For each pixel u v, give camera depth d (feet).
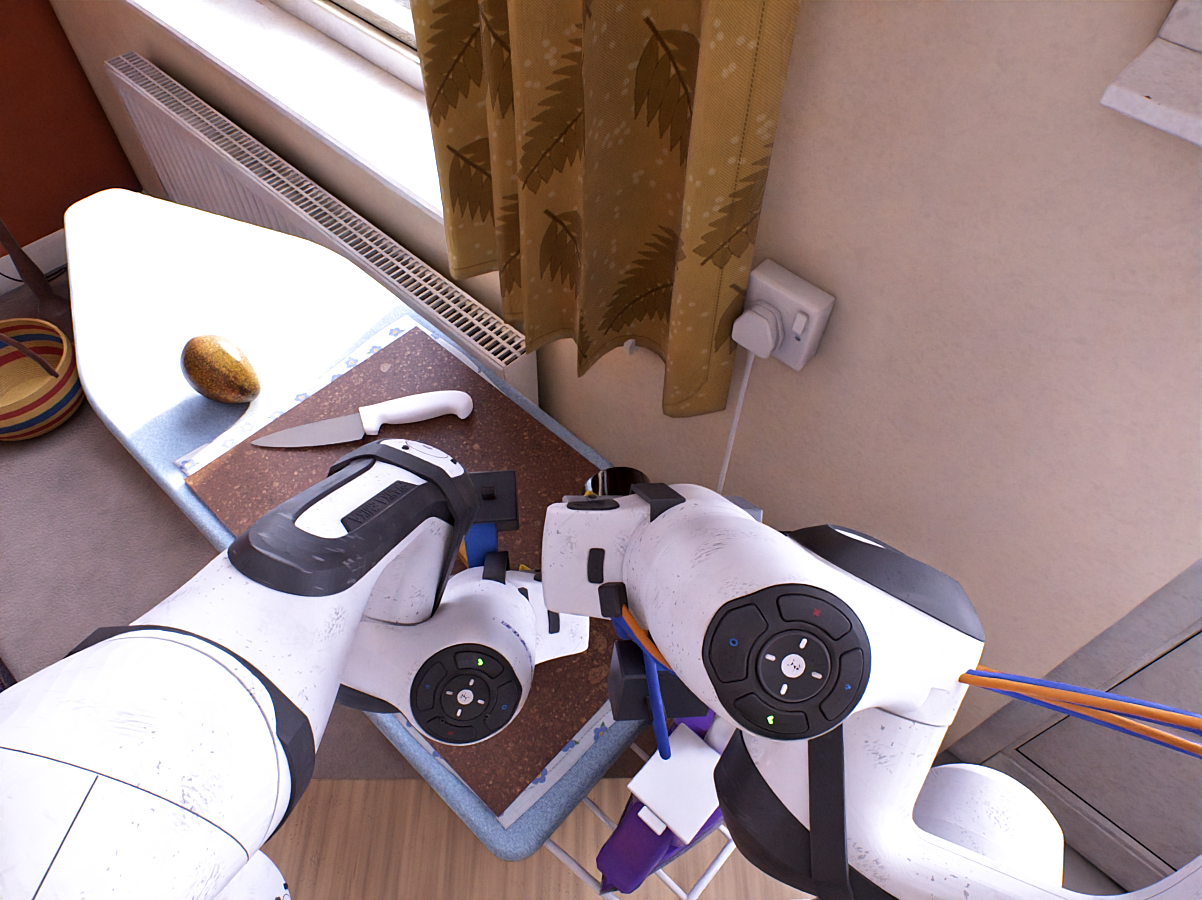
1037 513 2.590
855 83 2.150
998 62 1.873
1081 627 2.750
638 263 3.053
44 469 6.376
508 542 2.867
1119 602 2.572
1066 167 1.907
